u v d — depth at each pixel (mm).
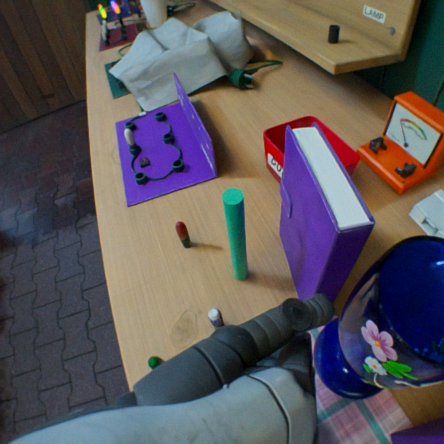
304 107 473
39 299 1260
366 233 155
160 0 758
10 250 1452
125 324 275
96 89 588
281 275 295
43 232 1511
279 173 345
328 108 468
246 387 89
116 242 336
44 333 1155
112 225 352
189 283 298
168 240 332
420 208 305
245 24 763
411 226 315
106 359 1080
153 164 410
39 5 1693
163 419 72
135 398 83
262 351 112
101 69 657
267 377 95
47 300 1255
